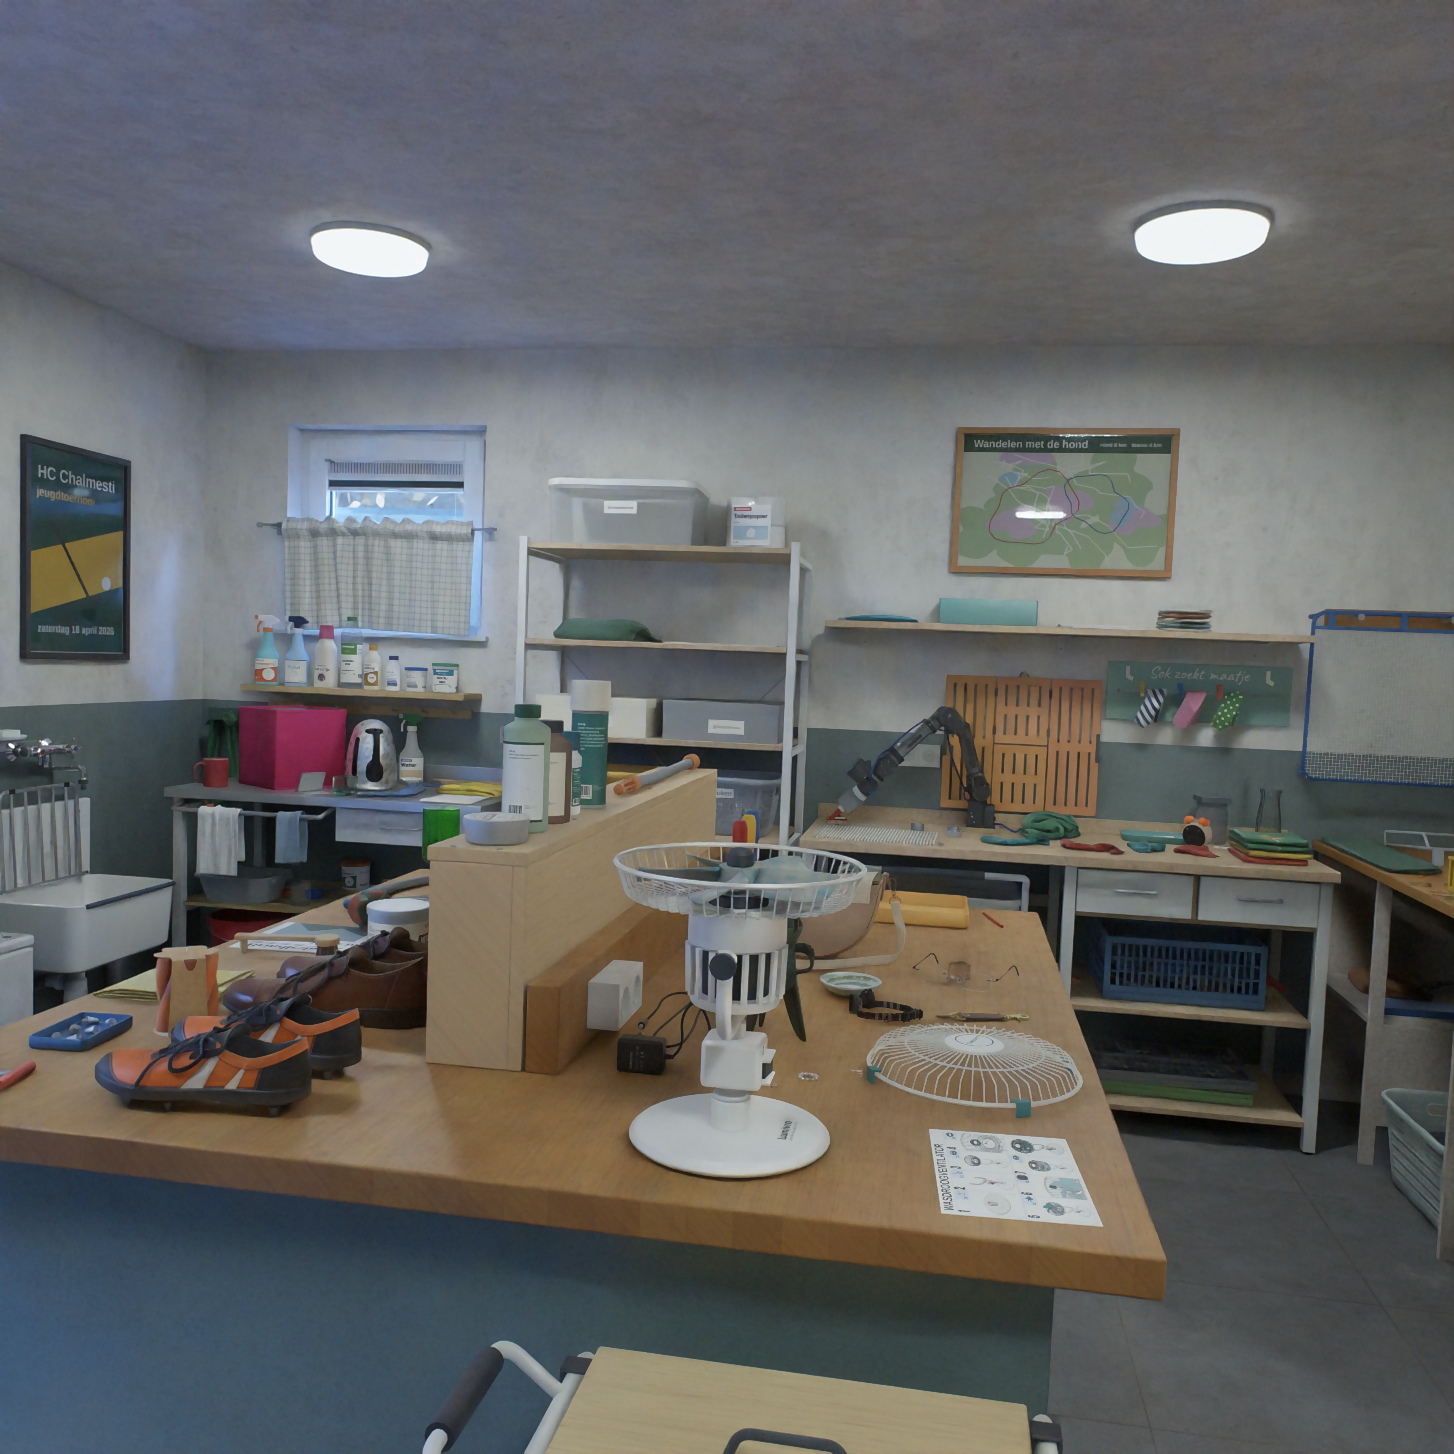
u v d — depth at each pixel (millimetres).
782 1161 1217
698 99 2456
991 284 3559
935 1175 1233
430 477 4703
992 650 4295
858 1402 1063
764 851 4474
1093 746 4232
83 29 2269
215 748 4782
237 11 2182
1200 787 4201
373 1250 1249
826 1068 1547
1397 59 2193
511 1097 1403
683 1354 1198
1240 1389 2439
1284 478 4100
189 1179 1236
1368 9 2035
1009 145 2614
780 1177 1214
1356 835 4123
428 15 2171
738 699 4459
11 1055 1479
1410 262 3239
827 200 2964
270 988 1664
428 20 2188
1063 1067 1586
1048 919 4247
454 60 2333
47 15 2222
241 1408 1285
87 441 4118
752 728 4044
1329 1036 4146
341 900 2453
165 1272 1292
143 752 4486
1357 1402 2411
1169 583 4181
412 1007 1644
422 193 3020
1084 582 4229
